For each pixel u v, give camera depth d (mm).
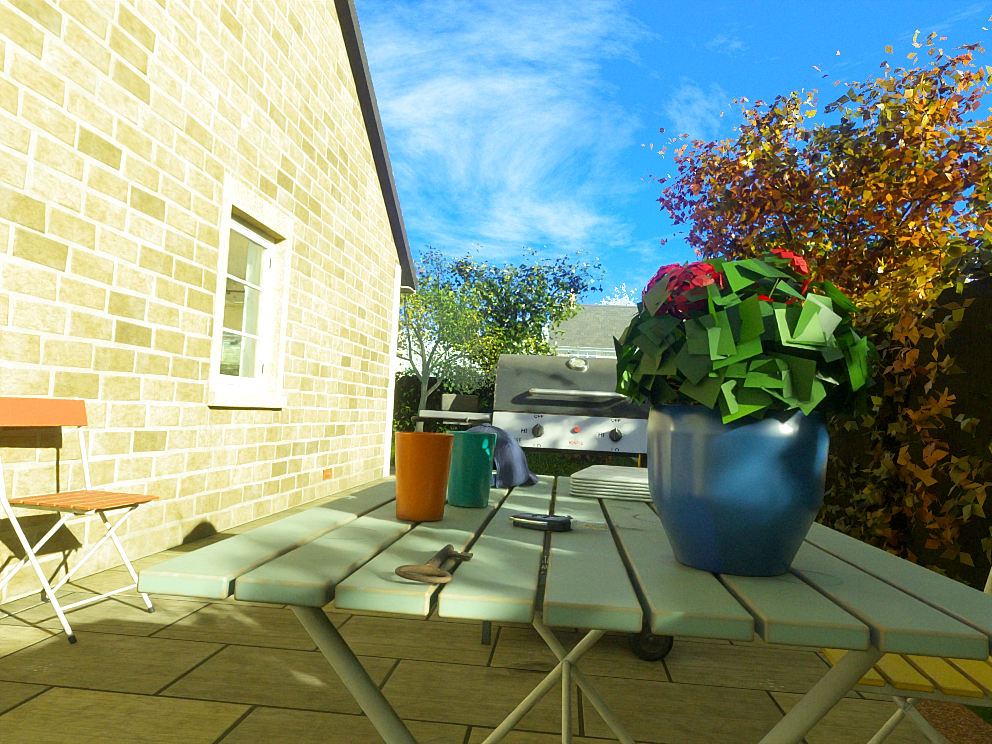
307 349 5953
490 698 2128
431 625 2818
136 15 3468
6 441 2780
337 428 6837
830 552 797
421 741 1828
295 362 5698
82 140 3124
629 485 1187
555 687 2240
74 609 2786
